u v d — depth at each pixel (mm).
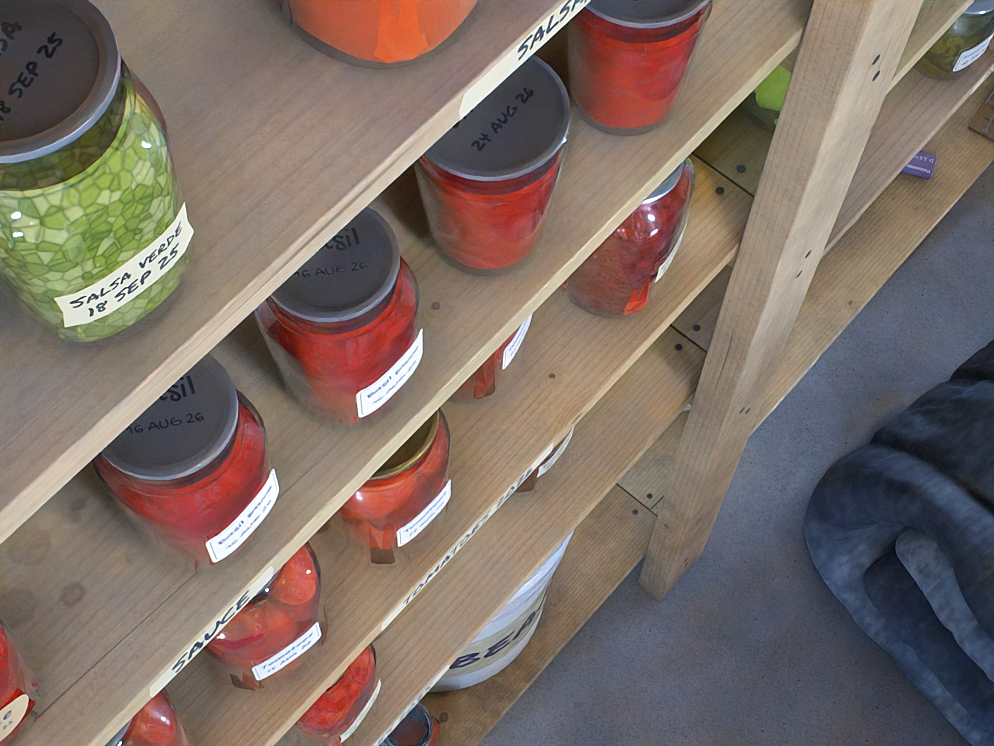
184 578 818
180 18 656
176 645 802
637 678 1943
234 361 874
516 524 1417
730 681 1943
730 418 1486
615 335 1188
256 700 1061
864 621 1947
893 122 1617
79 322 555
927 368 2139
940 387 1995
